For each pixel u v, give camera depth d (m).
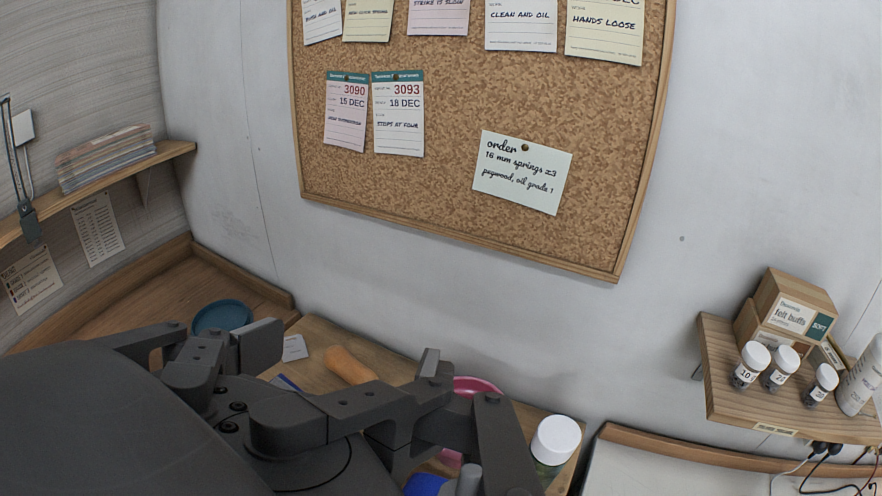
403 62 0.442
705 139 0.321
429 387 0.105
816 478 0.337
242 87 0.627
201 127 0.769
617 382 0.532
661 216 0.389
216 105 0.697
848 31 0.140
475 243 0.520
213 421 0.062
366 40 0.444
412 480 0.415
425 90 0.449
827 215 0.257
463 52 0.400
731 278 0.368
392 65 0.451
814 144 0.239
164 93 0.810
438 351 0.146
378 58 0.455
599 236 0.430
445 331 0.664
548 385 0.607
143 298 0.855
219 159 0.783
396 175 0.536
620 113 0.350
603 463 0.531
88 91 0.579
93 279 0.744
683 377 0.465
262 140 0.668
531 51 0.364
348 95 0.506
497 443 0.075
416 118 0.474
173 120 0.839
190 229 1.082
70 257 0.653
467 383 0.557
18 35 0.266
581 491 0.493
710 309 0.401
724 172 0.324
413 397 0.089
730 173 0.320
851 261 0.248
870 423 0.161
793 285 0.281
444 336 0.672
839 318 0.280
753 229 0.328
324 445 0.066
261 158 0.695
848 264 0.252
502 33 0.365
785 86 0.235
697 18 0.260
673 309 0.431
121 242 0.826
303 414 0.063
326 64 0.498
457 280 0.592
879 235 0.205
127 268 0.847
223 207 0.874
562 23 0.331
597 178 0.399
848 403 0.195
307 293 0.840
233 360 0.118
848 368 0.240
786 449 0.394
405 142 0.499
